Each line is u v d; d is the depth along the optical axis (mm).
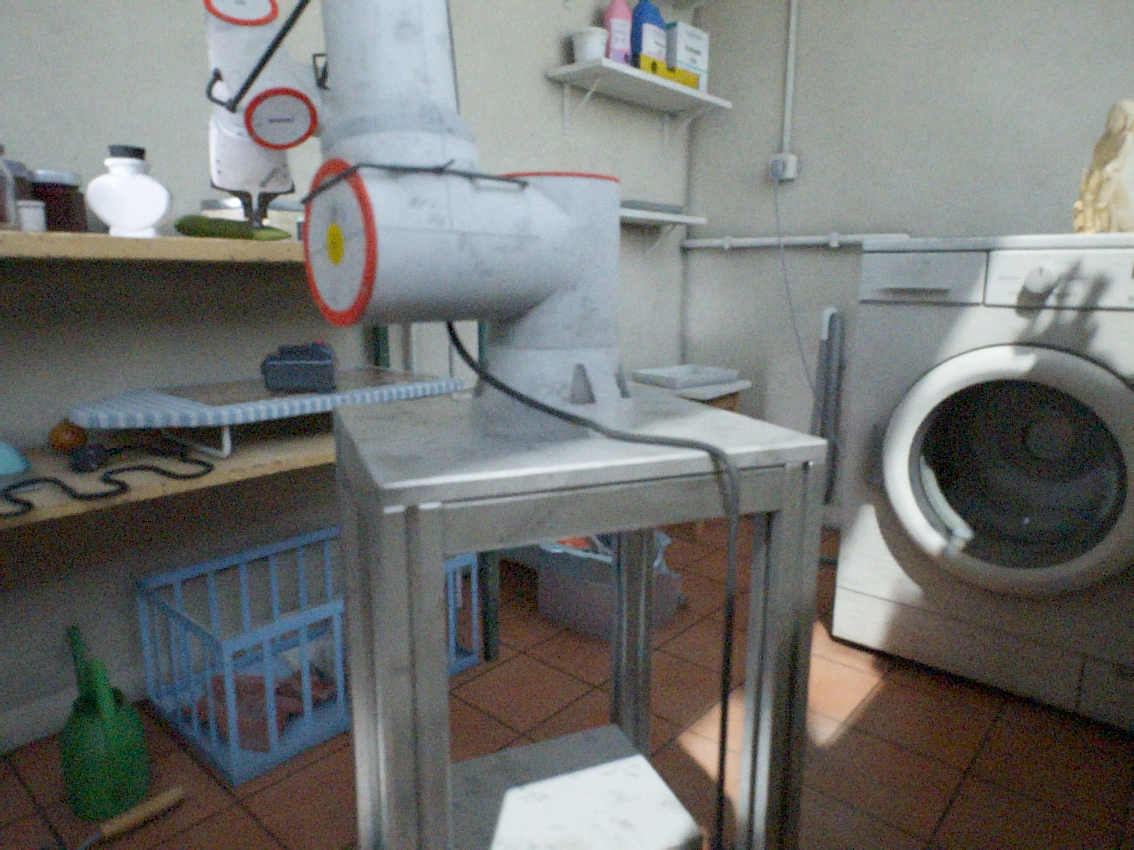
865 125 2112
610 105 2162
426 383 1350
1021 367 1252
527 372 617
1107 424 1190
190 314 1359
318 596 1634
